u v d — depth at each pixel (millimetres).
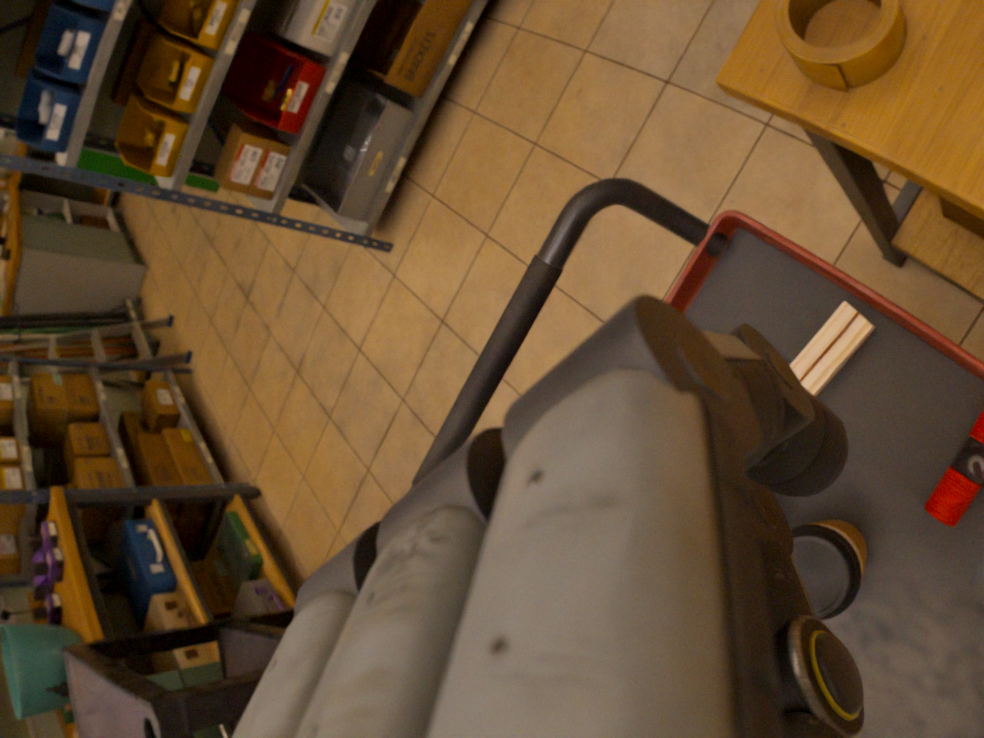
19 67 1281
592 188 478
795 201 1256
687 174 1425
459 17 1764
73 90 1259
